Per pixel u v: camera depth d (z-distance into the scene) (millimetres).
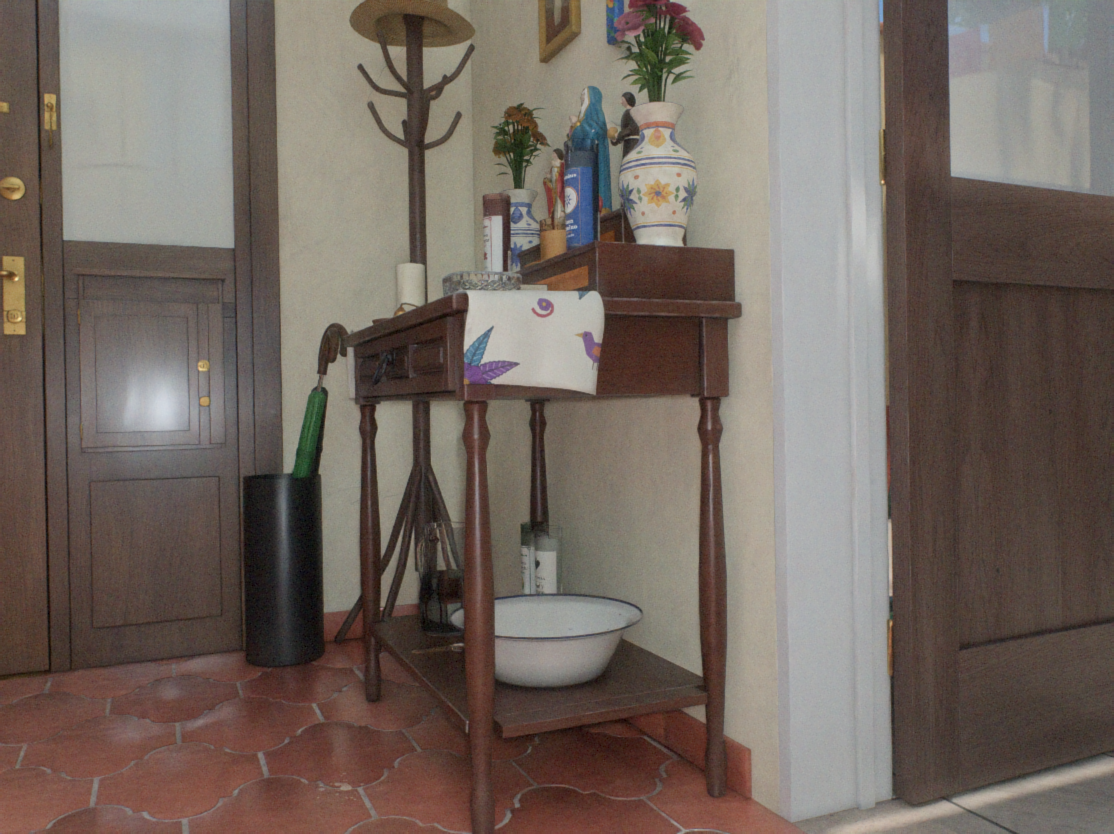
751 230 1507
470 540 1367
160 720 1972
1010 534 1599
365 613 2066
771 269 1461
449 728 1891
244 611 2533
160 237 2479
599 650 1555
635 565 1893
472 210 2799
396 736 1851
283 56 2580
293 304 2588
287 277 2582
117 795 1590
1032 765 1600
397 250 2706
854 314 1477
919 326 1490
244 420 2535
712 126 1606
